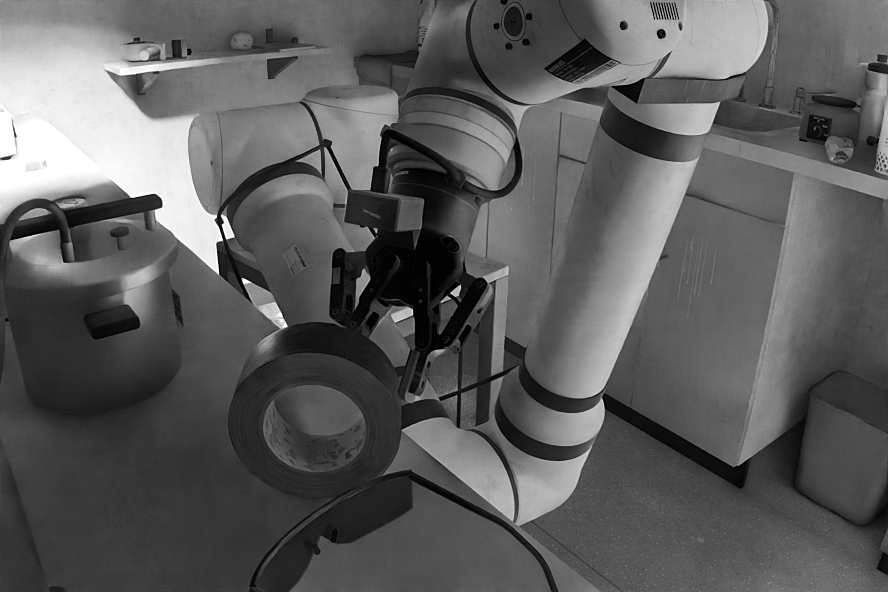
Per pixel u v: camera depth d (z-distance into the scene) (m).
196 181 1.160
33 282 0.608
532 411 0.842
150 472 0.594
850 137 1.549
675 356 1.918
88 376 0.652
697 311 1.827
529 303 2.351
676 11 0.480
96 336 0.604
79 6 2.156
